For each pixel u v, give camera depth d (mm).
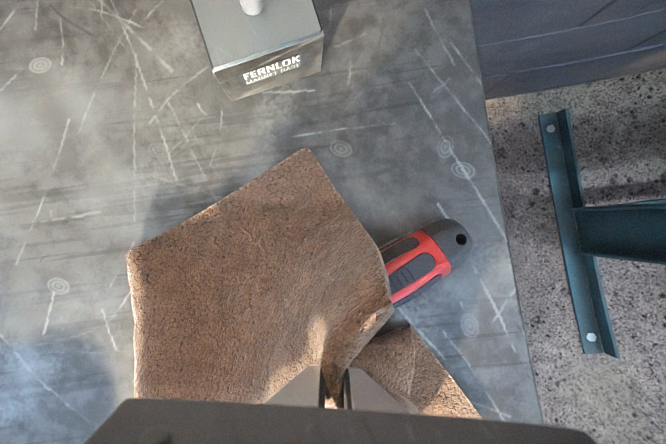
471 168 266
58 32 287
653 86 1134
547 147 1135
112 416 98
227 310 255
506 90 1080
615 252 1001
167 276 263
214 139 277
